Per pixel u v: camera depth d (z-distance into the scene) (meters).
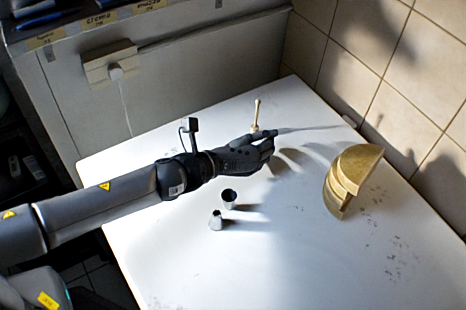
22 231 0.455
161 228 0.692
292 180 0.773
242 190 0.753
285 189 0.759
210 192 0.747
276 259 0.662
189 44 0.909
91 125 0.921
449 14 0.593
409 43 0.704
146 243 0.671
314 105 0.921
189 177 0.656
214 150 0.693
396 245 0.684
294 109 0.908
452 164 0.730
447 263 0.659
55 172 1.003
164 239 0.678
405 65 0.740
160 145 0.819
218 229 0.692
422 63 0.697
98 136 0.963
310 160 0.809
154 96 0.975
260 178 0.774
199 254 0.663
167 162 0.625
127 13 0.624
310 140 0.846
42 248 0.477
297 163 0.802
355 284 0.634
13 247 0.445
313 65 1.024
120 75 0.775
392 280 0.638
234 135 0.846
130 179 0.579
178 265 0.648
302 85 0.967
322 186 0.767
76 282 1.470
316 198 0.747
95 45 0.759
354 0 0.782
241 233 0.693
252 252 0.669
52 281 0.850
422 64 0.698
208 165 0.661
